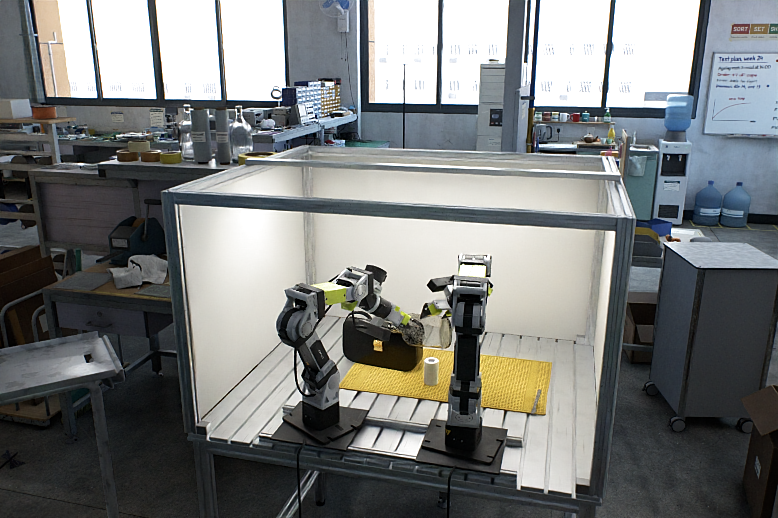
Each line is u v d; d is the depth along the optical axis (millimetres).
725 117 7391
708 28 7205
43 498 2877
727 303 3175
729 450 3229
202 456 1819
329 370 1723
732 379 3289
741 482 2986
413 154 2319
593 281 2274
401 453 1669
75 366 2045
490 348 2319
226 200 1575
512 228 2325
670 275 3478
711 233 7195
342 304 1808
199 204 1590
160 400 3698
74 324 3082
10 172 9457
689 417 3524
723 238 6997
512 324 2425
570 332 2376
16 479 3007
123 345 4402
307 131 6810
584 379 2097
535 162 2212
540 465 1655
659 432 3383
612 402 1462
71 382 1928
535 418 1871
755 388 3299
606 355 1435
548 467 1668
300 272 2502
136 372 4026
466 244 2385
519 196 2288
